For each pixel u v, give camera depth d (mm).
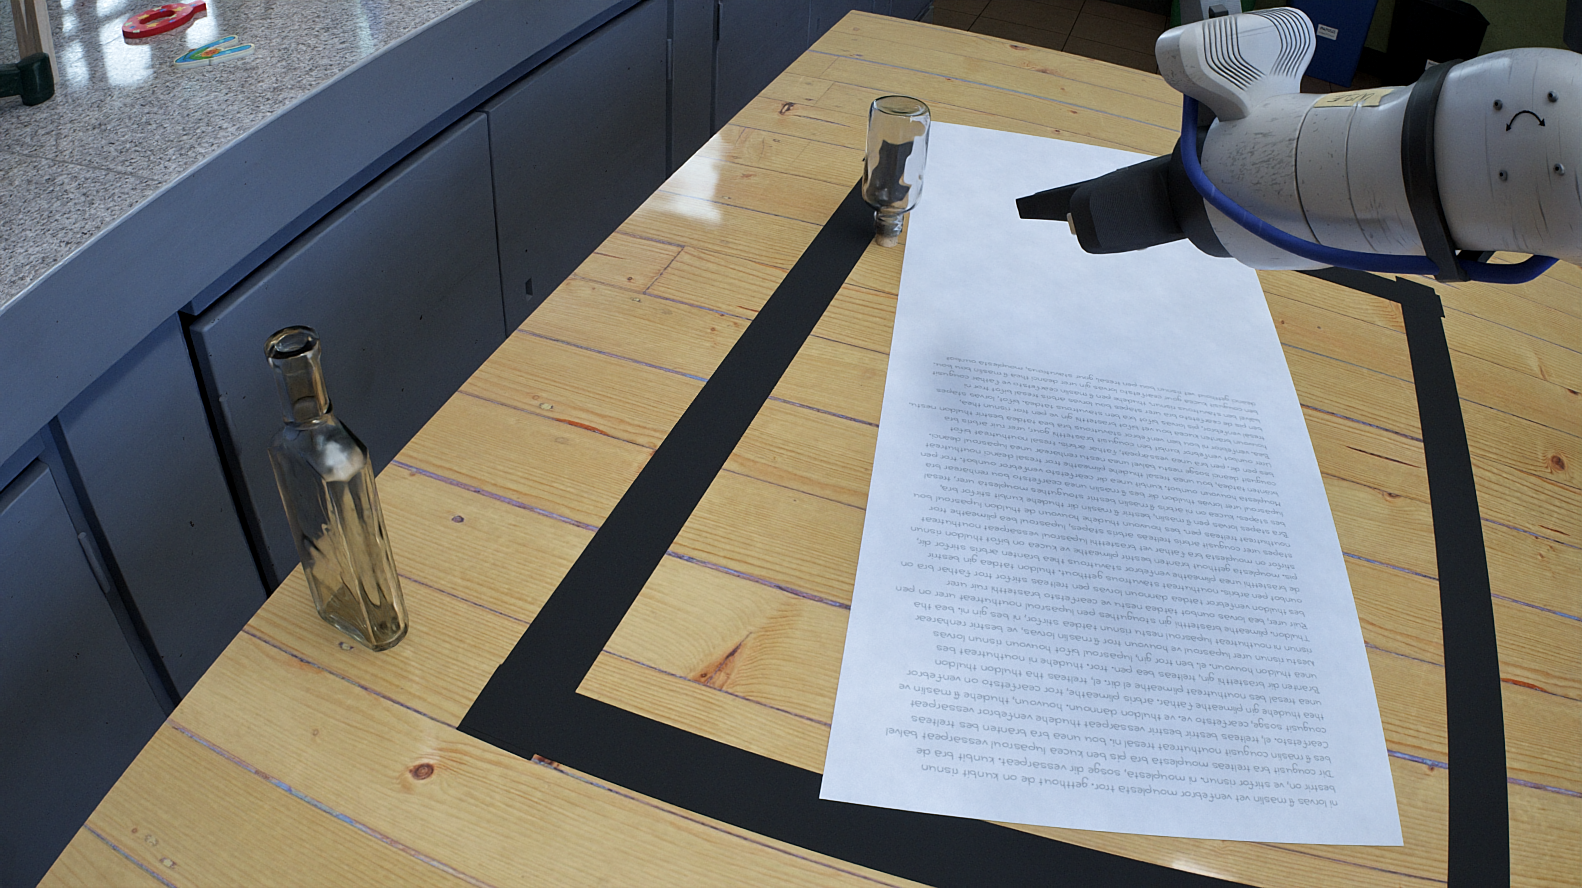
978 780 447
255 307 749
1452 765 449
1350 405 664
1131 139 949
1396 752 457
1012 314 714
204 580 759
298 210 731
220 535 768
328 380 858
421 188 911
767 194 821
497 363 648
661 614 510
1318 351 709
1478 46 3129
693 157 863
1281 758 456
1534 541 571
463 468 577
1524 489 608
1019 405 642
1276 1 3590
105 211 576
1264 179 417
